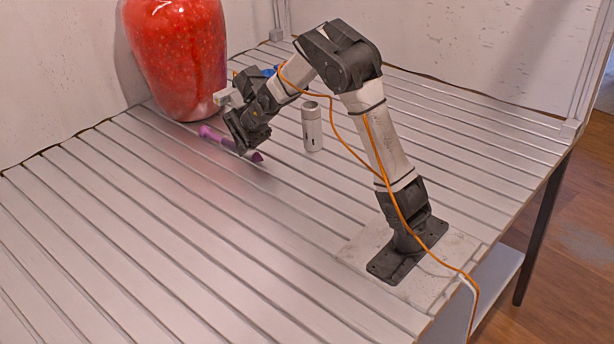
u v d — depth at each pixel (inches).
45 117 52.63
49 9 48.85
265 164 49.24
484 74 56.00
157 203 45.66
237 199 46.10
